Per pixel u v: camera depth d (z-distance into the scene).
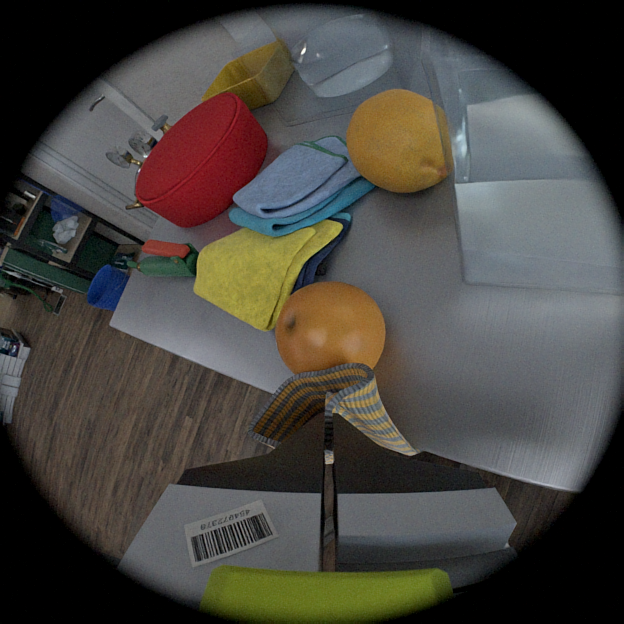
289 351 0.160
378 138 0.180
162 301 0.345
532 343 0.155
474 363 0.167
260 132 0.338
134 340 1.959
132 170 1.232
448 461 0.878
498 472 0.143
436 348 0.181
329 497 1.013
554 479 0.127
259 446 1.220
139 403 1.709
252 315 0.240
